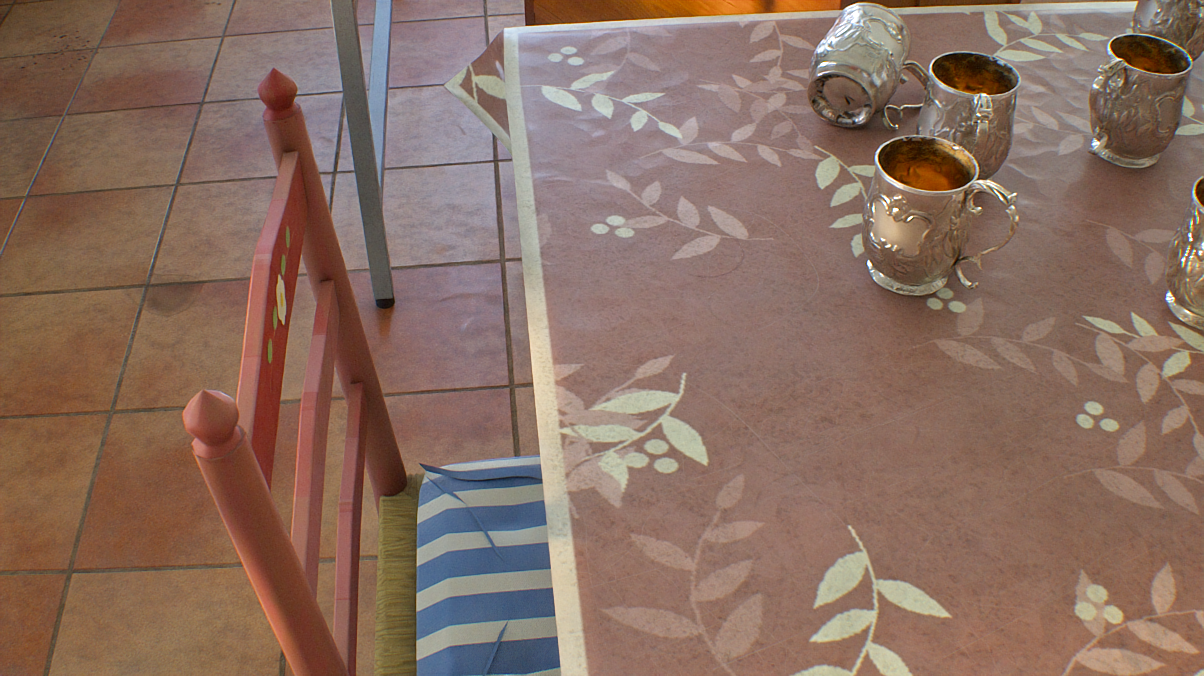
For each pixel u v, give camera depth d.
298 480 0.812
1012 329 0.867
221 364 1.976
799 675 0.647
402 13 2.975
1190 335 0.852
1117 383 0.817
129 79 2.767
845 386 0.827
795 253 0.947
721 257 0.946
